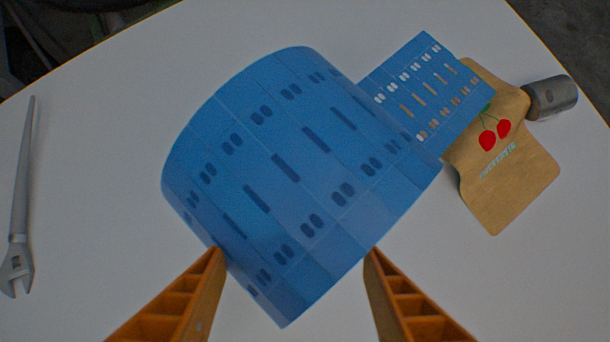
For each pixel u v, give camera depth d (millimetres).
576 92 433
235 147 131
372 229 121
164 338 98
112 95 497
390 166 131
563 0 1667
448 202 439
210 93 493
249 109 133
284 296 131
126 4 833
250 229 131
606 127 468
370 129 139
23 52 914
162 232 434
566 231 423
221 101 135
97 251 427
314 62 154
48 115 491
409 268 416
